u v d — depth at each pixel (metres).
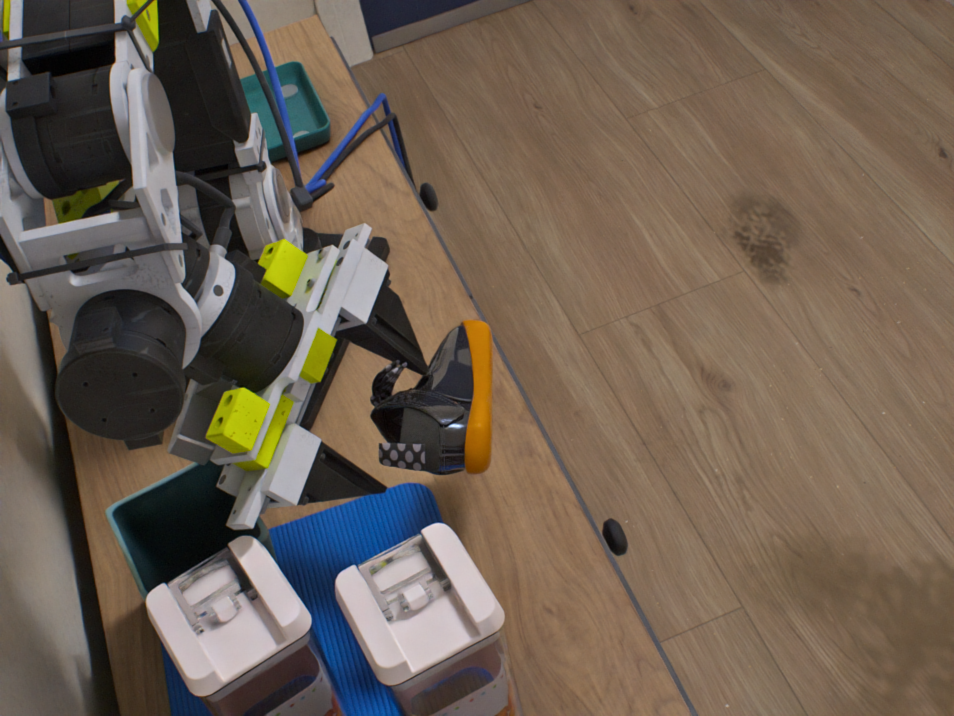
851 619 1.689
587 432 1.972
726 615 1.724
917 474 1.825
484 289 2.216
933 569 1.717
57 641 0.861
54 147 0.620
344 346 1.034
